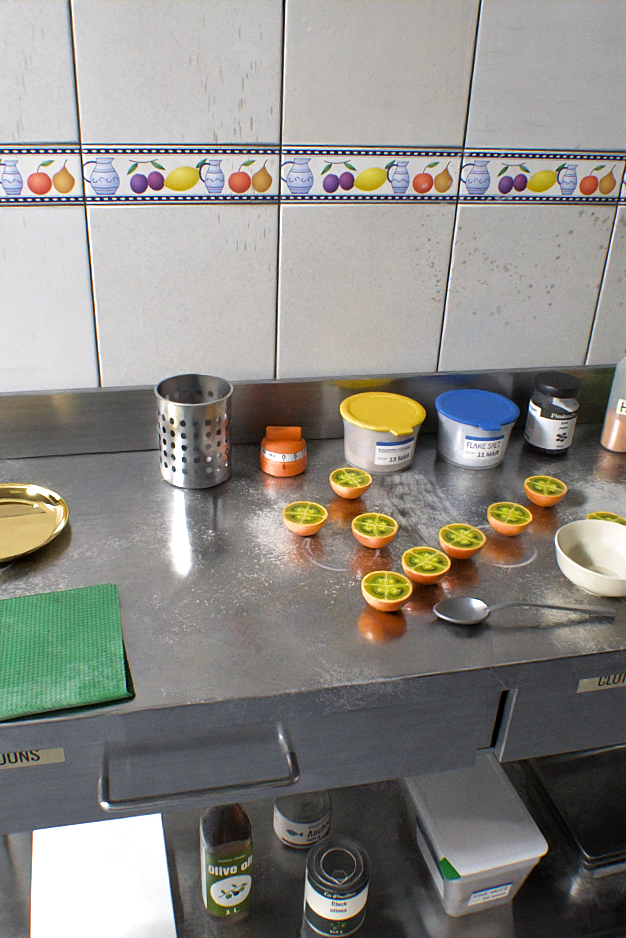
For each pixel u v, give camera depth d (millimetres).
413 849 1463
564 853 1455
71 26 984
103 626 890
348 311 1238
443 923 1344
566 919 1357
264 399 1249
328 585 983
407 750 956
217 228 1138
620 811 1502
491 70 1111
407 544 1063
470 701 938
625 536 1027
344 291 1221
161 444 1148
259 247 1163
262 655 874
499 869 1284
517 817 1348
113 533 1056
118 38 999
